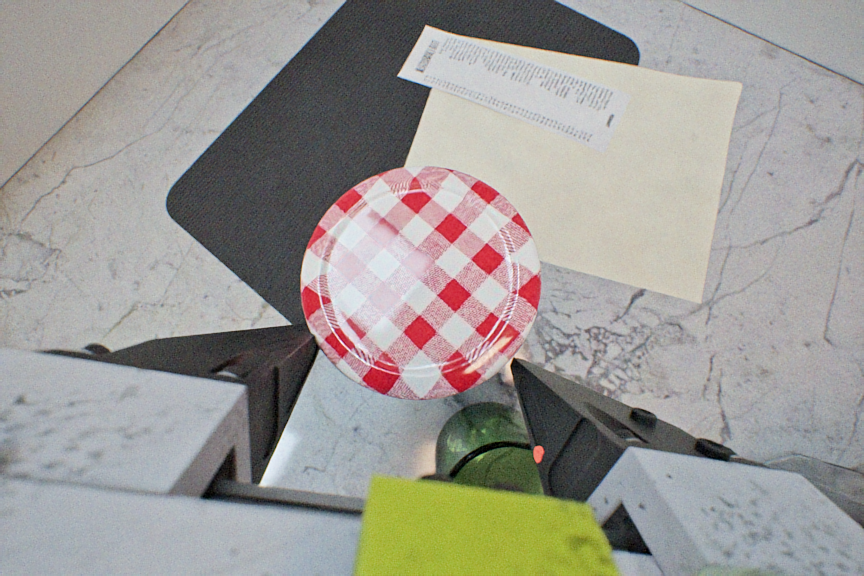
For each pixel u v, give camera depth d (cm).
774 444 21.7
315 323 10.4
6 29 26.2
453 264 10.5
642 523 5.8
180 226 28.7
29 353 5.3
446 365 9.9
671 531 5.2
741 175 25.4
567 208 26.0
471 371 9.7
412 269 10.6
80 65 30.8
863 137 25.2
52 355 5.4
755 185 25.2
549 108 27.6
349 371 10.0
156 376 5.5
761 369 22.7
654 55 28.1
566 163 26.6
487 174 26.9
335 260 10.9
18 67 27.9
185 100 31.7
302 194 28.2
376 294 10.5
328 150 28.9
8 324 28.6
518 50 29.0
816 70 26.6
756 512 5.6
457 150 27.6
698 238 24.7
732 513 5.5
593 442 7.5
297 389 9.8
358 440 24.1
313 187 28.3
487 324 10.0
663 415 22.6
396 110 29.0
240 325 26.7
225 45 32.6
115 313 27.9
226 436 5.3
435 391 9.6
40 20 27.3
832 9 23.9
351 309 10.5
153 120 31.6
